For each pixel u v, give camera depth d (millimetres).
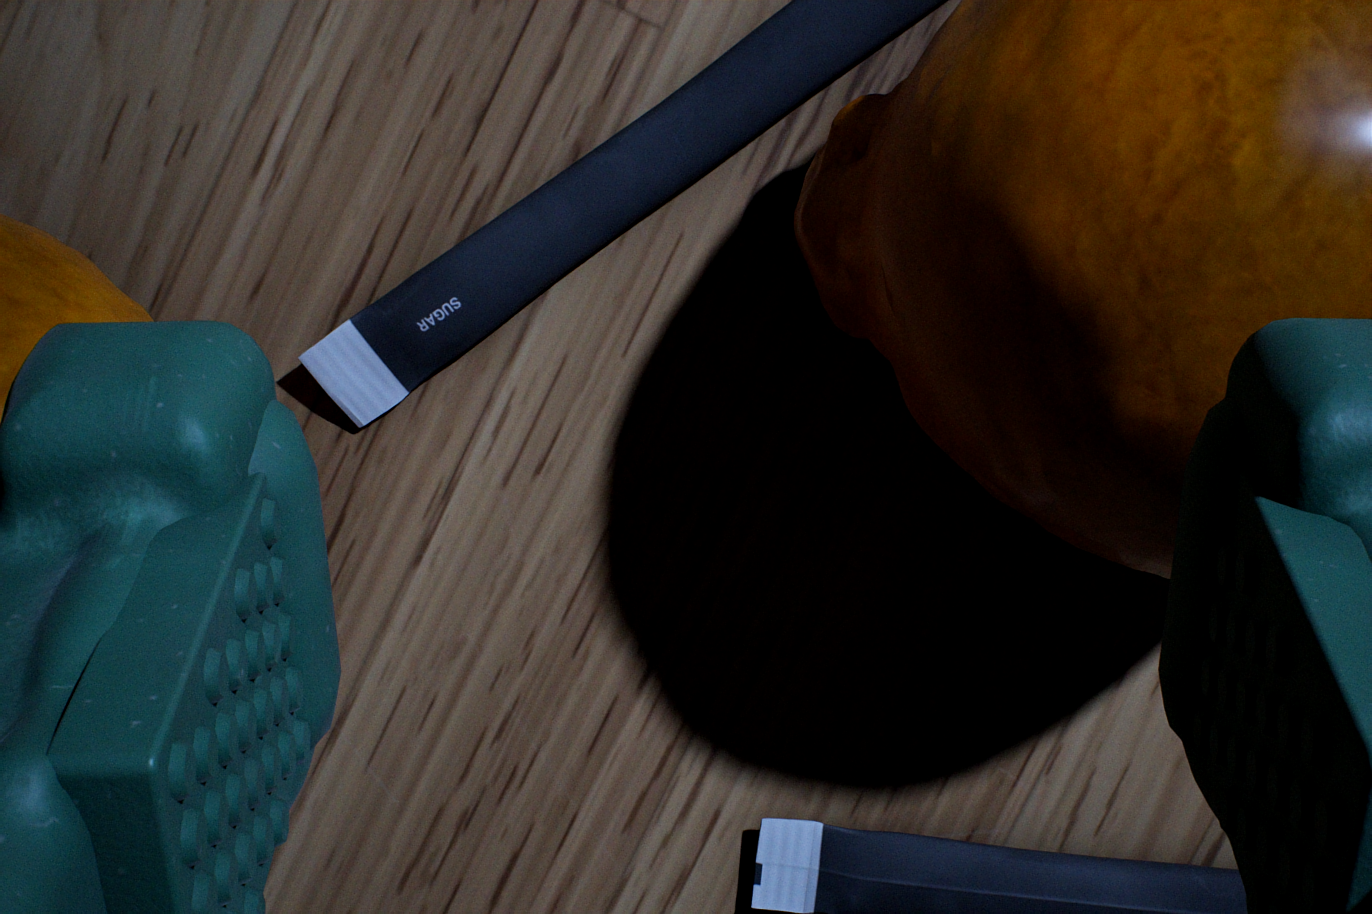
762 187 226
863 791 234
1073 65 163
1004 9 175
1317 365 111
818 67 218
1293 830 101
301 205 227
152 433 108
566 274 227
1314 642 98
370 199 227
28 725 91
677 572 232
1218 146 156
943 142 175
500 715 234
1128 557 184
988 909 230
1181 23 160
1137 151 158
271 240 228
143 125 227
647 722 234
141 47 225
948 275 174
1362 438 107
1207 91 157
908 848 230
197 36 225
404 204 227
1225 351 159
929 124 177
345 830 237
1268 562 107
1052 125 163
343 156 226
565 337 228
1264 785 106
